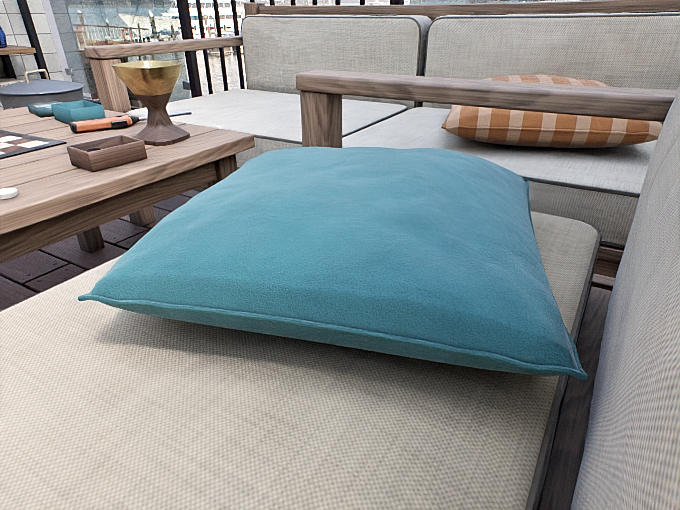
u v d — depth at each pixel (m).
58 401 0.378
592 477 0.280
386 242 0.378
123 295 0.401
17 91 1.901
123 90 1.413
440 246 0.378
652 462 0.134
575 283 0.534
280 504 0.292
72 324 0.463
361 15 1.508
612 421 0.257
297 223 0.406
